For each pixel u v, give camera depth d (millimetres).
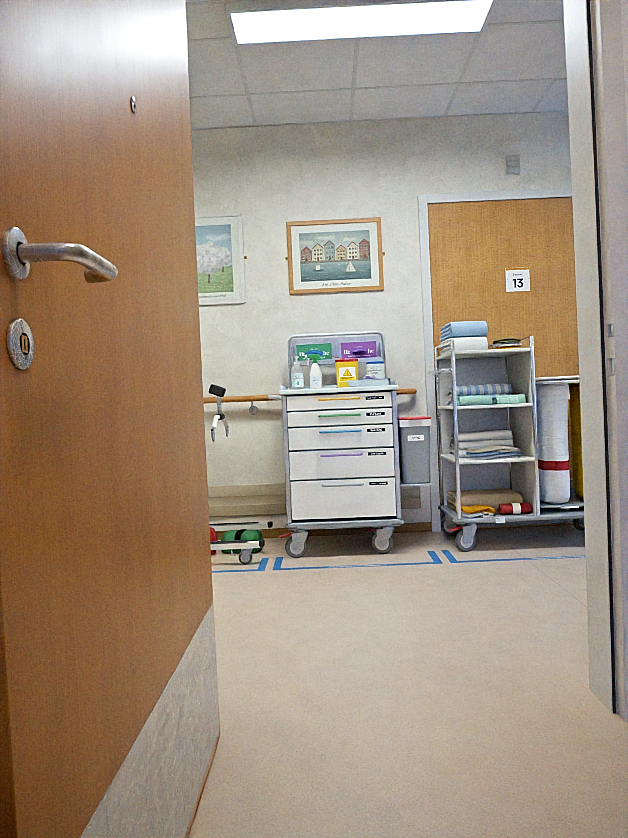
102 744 869
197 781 1423
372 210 4279
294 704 1912
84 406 863
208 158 4290
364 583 3151
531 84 3854
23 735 653
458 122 4256
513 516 3680
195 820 1388
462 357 4009
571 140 1869
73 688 783
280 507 4313
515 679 2010
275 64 3504
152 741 1098
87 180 910
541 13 3126
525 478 3859
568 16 1842
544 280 4248
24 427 688
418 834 1311
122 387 1030
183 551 1400
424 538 4099
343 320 4298
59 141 815
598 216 1735
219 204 4295
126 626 995
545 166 4252
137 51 1200
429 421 3780
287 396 3818
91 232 918
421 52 3445
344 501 3686
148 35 1287
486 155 4257
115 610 948
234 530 3999
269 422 4322
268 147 4281
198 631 1509
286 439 3690
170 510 1303
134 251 1129
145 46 1260
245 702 1939
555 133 4246
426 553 3701
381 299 4291
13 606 646
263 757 1629
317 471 3687
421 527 4306
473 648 2275
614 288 1690
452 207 4248
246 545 3614
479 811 1375
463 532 3681
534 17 3158
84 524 844
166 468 1286
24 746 654
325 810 1404
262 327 4309
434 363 4277
